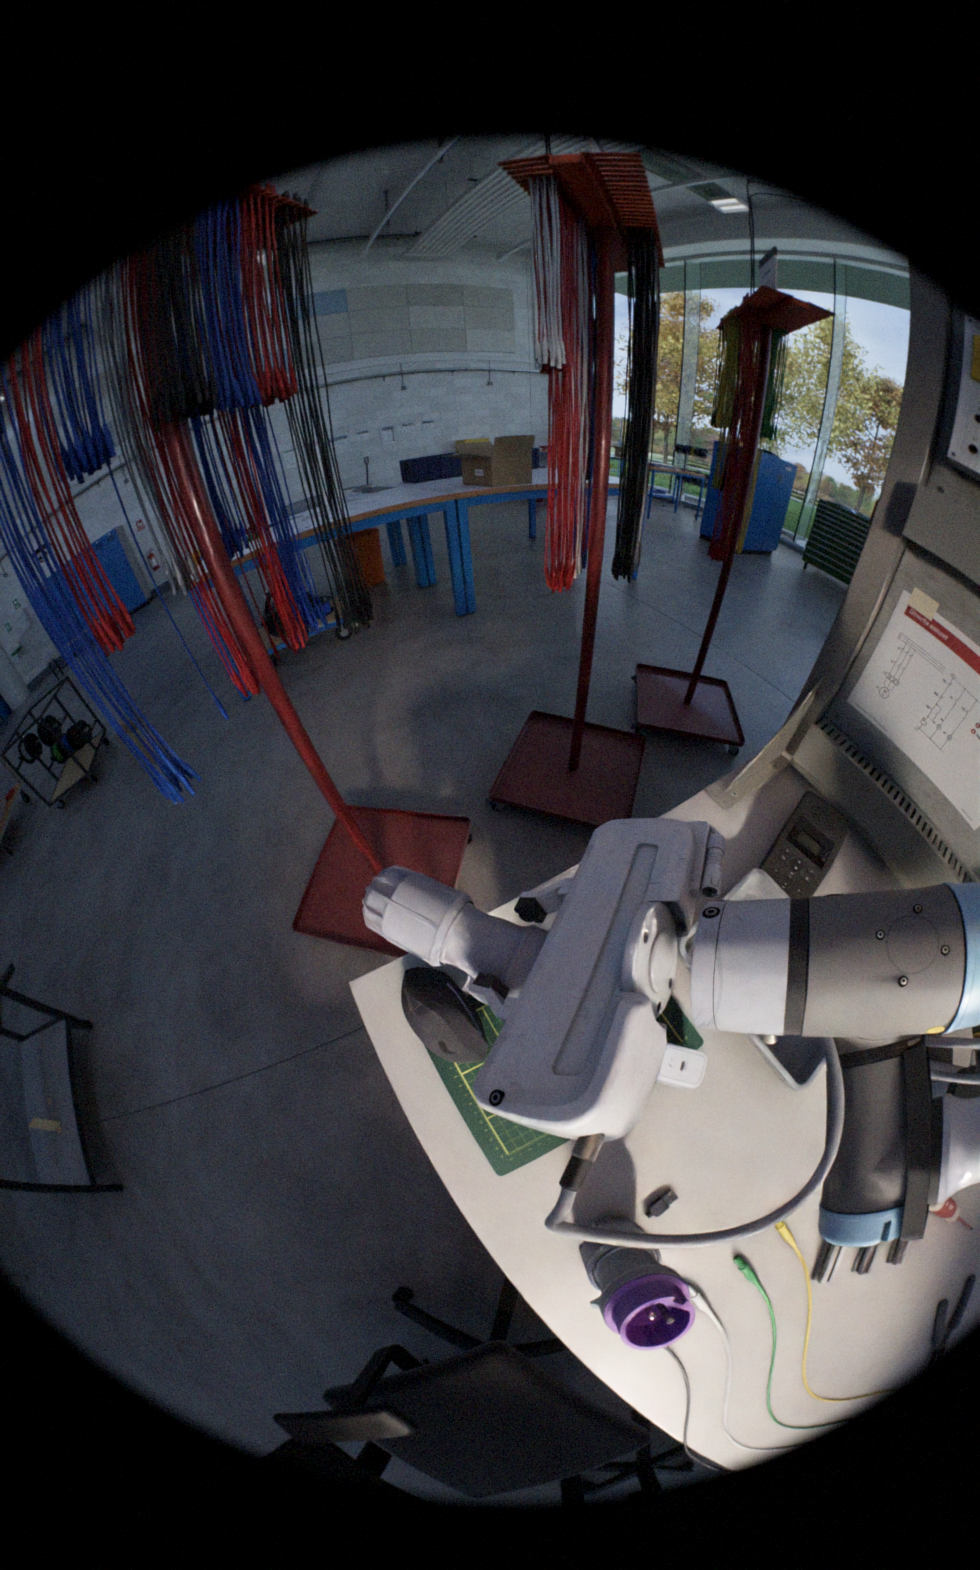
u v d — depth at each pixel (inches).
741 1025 5.18
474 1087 6.35
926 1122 2.98
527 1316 18.52
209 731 73.79
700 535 159.59
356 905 45.16
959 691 9.83
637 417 20.60
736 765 60.98
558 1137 11.08
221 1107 31.43
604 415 20.22
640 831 9.53
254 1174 26.98
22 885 48.41
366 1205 26.73
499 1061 6.55
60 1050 25.18
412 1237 24.77
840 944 4.24
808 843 16.18
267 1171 27.55
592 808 52.60
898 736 14.14
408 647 86.56
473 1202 9.66
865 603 12.10
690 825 9.44
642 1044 5.70
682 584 111.78
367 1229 24.89
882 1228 2.28
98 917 45.60
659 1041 6.29
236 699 80.49
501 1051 6.71
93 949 41.83
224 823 57.38
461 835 50.75
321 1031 38.67
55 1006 33.93
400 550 123.68
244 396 9.45
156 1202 20.46
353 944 42.20
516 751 59.42
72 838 56.93
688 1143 10.48
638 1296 4.14
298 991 41.44
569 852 52.29
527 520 170.05
